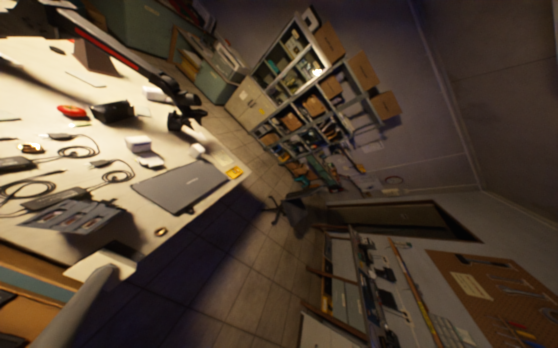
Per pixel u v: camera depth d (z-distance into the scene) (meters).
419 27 1.159
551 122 0.860
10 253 0.285
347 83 1.616
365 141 2.007
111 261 0.295
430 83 1.364
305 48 1.285
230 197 1.432
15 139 0.342
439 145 1.683
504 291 1.080
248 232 1.370
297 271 1.568
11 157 0.313
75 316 0.142
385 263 1.632
